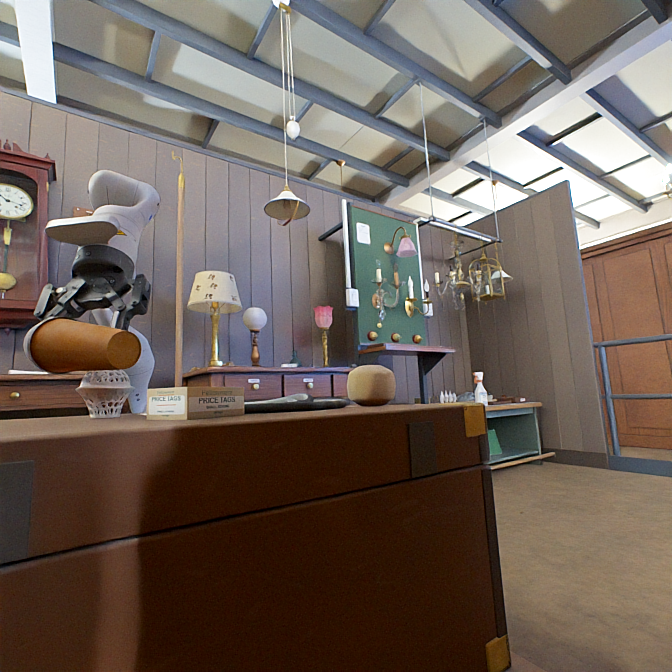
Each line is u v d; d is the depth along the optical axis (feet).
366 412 1.330
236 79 10.062
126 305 1.638
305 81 10.209
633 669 2.650
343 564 1.185
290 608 1.074
